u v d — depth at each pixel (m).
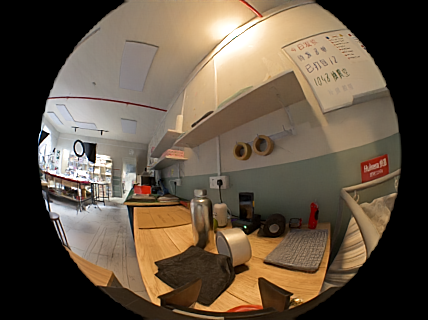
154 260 0.186
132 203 0.757
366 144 0.171
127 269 0.407
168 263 0.177
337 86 0.252
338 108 0.272
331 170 0.313
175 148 1.648
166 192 1.246
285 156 0.496
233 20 0.717
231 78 0.851
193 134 0.840
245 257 0.184
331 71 0.253
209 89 1.105
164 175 2.044
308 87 0.390
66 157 1.935
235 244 0.199
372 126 0.132
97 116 2.084
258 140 0.579
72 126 1.688
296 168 0.446
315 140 0.383
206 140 0.987
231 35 0.939
